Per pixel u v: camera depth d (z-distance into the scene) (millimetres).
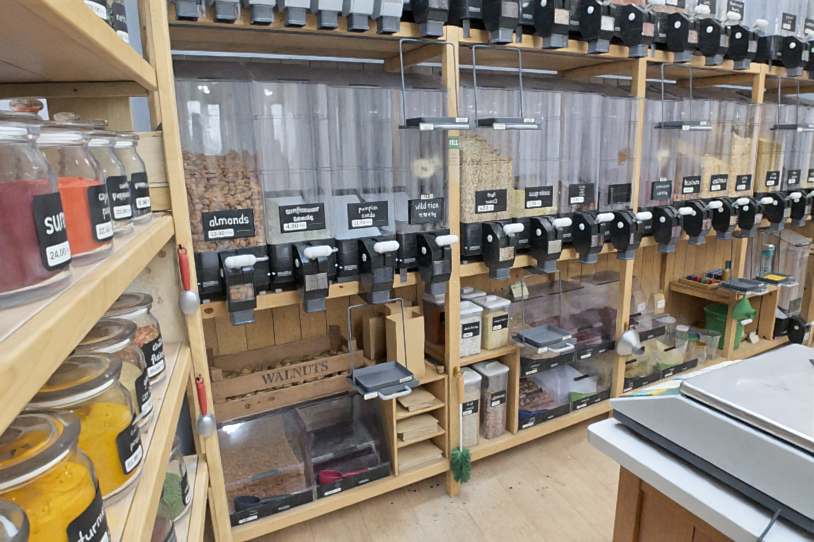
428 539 1752
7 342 301
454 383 1858
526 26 1700
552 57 1998
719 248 3279
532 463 2163
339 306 2091
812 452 605
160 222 850
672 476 750
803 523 610
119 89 877
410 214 1600
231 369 1901
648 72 2445
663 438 798
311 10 1325
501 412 2062
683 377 926
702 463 737
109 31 569
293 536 1781
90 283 443
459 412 1896
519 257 1889
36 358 310
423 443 1983
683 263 3123
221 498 1083
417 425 1859
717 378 766
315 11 1303
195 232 1333
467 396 1949
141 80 780
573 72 2304
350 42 1630
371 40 1610
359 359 1911
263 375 1743
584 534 1746
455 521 1835
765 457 644
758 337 3003
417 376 1823
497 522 1823
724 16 2145
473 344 1912
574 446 2274
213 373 1669
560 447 2271
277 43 1603
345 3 1338
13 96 831
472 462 2186
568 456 2202
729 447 691
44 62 675
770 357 833
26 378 294
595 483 2015
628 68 2046
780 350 859
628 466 815
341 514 1889
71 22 437
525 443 2313
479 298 2004
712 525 683
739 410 677
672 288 3024
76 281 457
